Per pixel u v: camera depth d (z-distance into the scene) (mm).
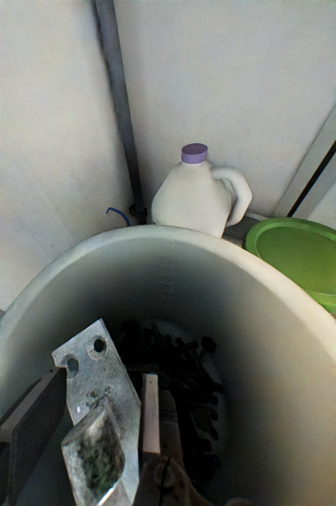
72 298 233
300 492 130
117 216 682
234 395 249
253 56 272
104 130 488
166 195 333
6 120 327
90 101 428
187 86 359
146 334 344
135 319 365
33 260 486
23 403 73
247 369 212
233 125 346
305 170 311
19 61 308
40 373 195
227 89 318
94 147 486
